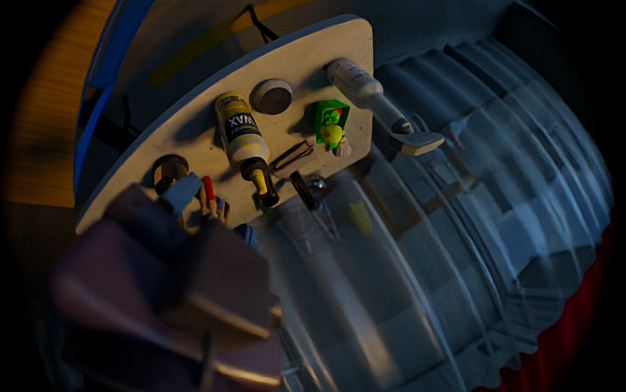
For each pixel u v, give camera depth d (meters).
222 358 0.053
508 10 0.733
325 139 0.429
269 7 0.645
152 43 0.537
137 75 0.616
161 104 0.821
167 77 0.720
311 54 0.321
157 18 0.455
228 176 0.529
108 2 0.083
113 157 0.869
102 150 0.783
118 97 0.634
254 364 0.061
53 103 0.123
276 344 0.079
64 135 0.175
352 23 0.281
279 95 0.350
